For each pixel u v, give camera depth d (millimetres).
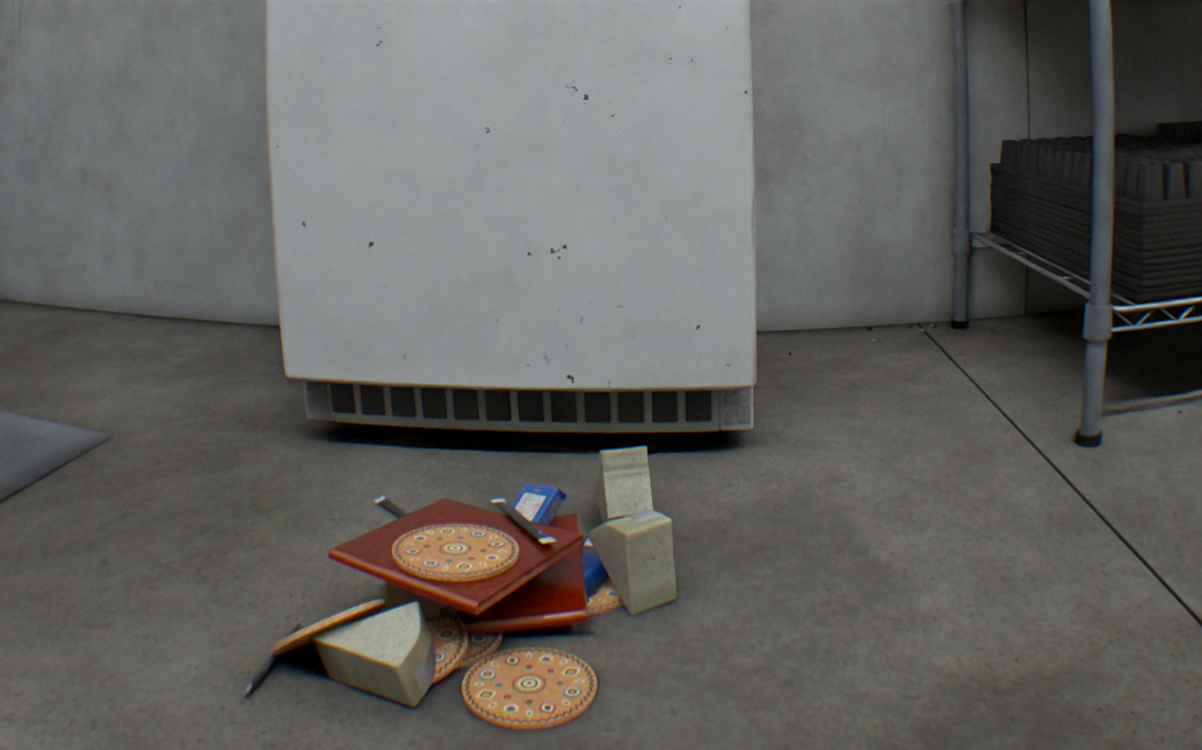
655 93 970
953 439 1005
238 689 530
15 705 445
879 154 1541
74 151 1626
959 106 1485
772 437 1065
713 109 967
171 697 504
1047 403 1083
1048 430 993
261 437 1049
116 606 613
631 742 504
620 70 972
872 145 1542
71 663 517
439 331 982
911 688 539
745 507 874
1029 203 1302
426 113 984
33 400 1083
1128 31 1515
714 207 966
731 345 965
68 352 1331
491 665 589
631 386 971
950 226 1533
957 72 1487
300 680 554
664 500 900
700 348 967
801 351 1423
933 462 945
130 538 740
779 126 1551
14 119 1635
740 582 721
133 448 967
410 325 984
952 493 860
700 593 706
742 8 966
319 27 991
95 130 1623
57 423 1012
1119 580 632
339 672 552
